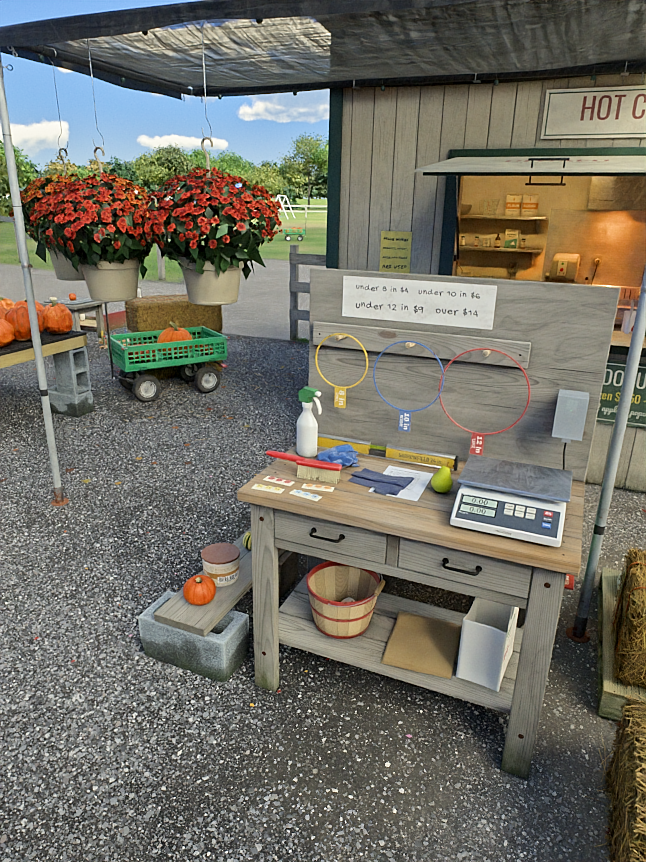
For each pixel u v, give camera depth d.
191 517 3.626
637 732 1.688
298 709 2.270
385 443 2.429
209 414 5.371
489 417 2.230
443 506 1.974
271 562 2.141
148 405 5.574
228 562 2.548
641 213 6.159
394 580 2.845
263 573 2.172
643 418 3.868
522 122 3.633
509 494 1.880
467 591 1.874
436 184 3.931
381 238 4.174
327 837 1.809
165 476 4.152
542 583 1.764
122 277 2.986
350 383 2.407
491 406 2.214
